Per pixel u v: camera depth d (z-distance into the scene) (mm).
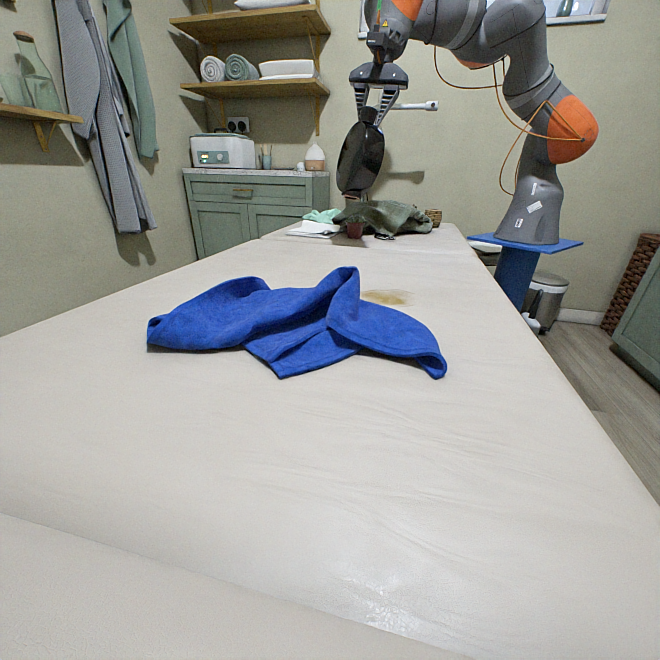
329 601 153
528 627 146
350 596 155
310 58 1803
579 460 233
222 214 1972
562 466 228
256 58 1872
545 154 1085
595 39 1483
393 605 152
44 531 141
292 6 1489
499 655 137
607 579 164
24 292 1227
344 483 211
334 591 157
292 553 172
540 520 192
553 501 203
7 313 1183
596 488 212
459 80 1677
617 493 209
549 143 1044
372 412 275
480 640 141
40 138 1204
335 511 194
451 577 163
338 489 207
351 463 226
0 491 200
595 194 1749
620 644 141
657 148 1598
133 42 1415
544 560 172
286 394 294
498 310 492
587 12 1503
